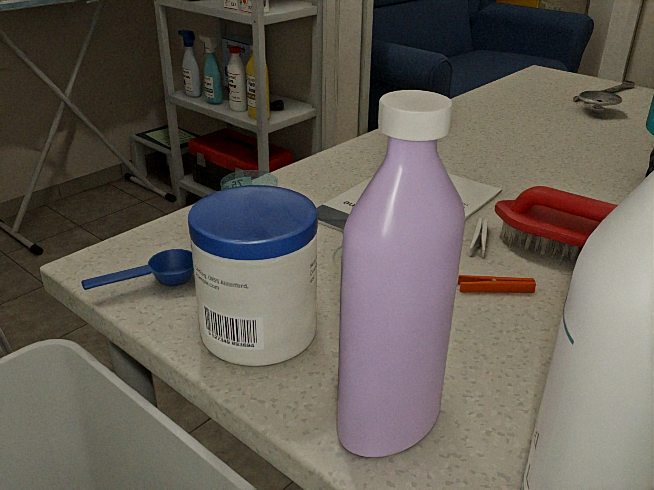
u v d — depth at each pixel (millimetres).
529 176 862
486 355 545
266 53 2525
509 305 608
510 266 667
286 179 845
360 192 805
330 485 433
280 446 460
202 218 503
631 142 974
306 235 492
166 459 546
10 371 599
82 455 674
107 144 2613
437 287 392
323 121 2433
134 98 2908
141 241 702
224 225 493
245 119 2285
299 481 459
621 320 271
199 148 2571
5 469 625
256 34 2063
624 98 1160
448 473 438
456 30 3457
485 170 878
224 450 1613
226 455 1599
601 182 848
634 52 1636
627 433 296
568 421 311
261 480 1535
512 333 571
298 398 498
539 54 3375
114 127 2883
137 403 549
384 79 2680
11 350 1849
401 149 357
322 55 2313
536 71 1308
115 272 612
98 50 2702
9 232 2507
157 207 2746
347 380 419
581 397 299
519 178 856
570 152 937
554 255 687
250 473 1553
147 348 551
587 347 289
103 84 2772
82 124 2763
